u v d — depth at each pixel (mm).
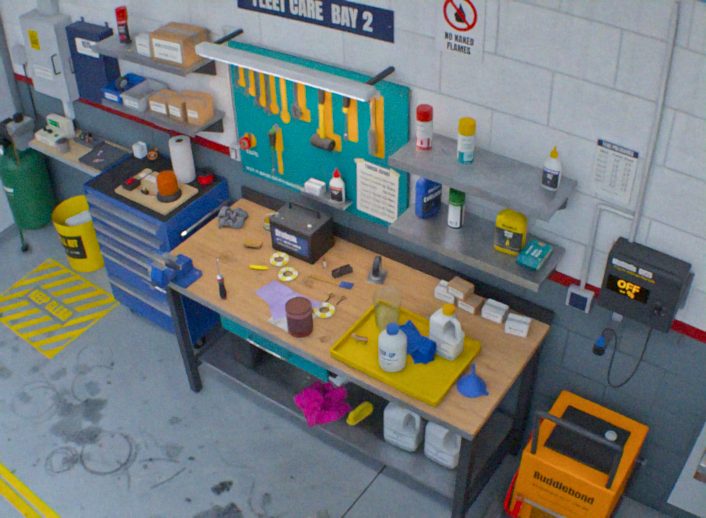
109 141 4496
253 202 3946
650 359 3017
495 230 2931
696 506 3302
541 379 3465
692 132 2374
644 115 2452
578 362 3270
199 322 4242
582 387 3338
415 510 3571
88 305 4713
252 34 3305
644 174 2553
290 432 3948
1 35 4551
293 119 3419
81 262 4901
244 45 3330
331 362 3095
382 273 3485
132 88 3821
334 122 3283
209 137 3896
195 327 4227
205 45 3183
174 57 3396
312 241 3475
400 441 3538
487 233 3058
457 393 2955
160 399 4123
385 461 3519
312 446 3877
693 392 2968
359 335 3193
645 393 3132
